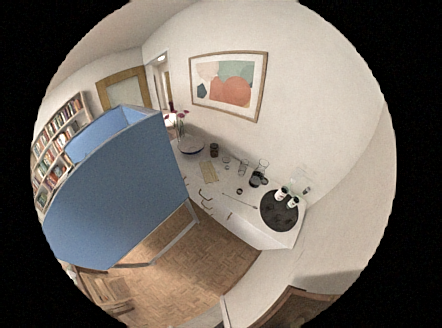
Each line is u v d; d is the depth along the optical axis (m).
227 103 0.751
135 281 0.613
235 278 0.829
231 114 0.781
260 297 0.301
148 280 0.694
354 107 0.160
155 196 0.464
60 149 0.408
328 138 0.388
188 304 0.522
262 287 0.400
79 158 0.610
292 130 0.550
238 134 0.881
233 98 0.691
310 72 0.264
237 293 0.528
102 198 0.233
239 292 0.526
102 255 0.227
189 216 1.447
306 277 0.194
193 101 0.970
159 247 1.087
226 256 1.057
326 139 0.401
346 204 0.258
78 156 0.590
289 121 0.533
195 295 0.645
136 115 0.549
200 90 0.828
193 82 0.812
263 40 0.289
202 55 0.562
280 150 0.691
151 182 0.411
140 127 0.274
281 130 0.606
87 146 0.678
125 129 0.240
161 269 0.864
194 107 1.032
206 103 0.884
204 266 0.961
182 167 0.972
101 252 0.224
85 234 0.156
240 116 0.740
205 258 1.039
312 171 0.569
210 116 0.968
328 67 0.162
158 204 0.506
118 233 0.324
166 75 3.537
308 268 0.238
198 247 1.142
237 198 0.762
